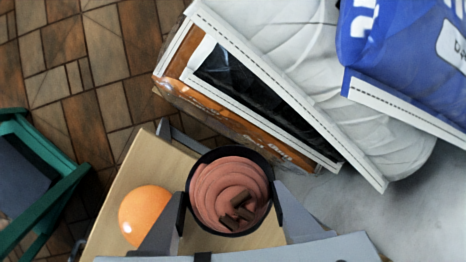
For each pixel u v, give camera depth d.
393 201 0.581
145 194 0.272
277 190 0.163
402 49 0.203
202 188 0.156
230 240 0.368
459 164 0.450
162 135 0.541
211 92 0.525
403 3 0.187
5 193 0.751
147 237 0.133
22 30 0.899
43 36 0.938
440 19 0.190
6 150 0.741
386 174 0.417
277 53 0.324
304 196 0.931
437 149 0.524
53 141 1.011
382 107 0.239
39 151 0.869
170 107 1.150
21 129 0.835
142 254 0.120
